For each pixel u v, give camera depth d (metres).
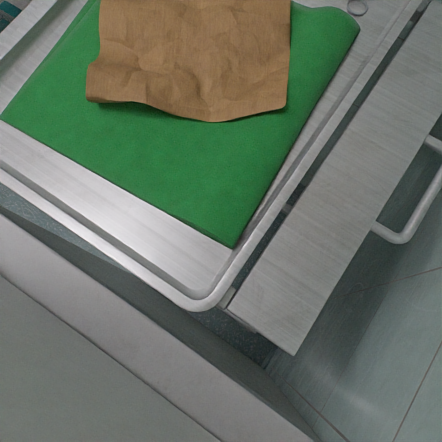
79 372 0.303
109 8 0.446
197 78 0.437
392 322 0.449
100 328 0.424
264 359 1.266
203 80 0.438
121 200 0.407
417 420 0.292
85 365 0.327
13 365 0.243
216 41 0.443
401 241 0.403
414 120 0.435
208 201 0.391
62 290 0.435
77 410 0.241
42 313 0.389
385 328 0.457
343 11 0.438
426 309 0.387
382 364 0.405
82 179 0.413
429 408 0.287
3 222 0.455
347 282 0.808
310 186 0.415
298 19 0.456
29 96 0.433
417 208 0.414
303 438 0.395
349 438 0.376
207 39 0.449
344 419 0.412
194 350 0.428
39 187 0.410
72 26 0.461
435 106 0.440
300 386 0.661
